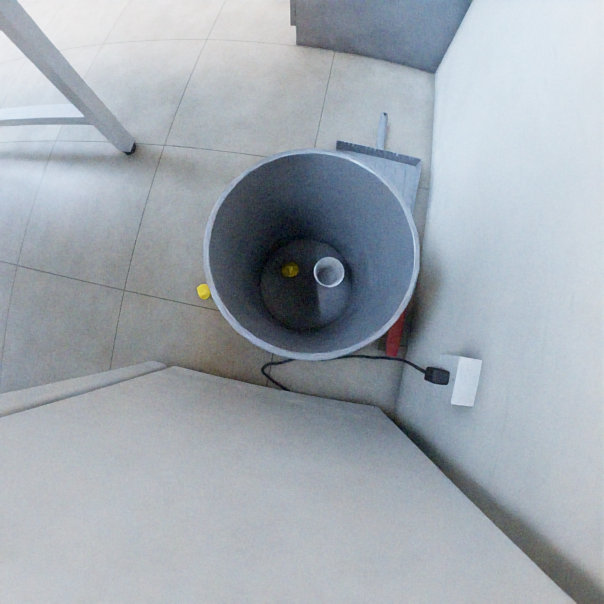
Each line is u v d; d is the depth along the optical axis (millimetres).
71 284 891
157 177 917
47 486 196
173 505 234
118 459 282
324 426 566
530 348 366
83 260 897
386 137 923
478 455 421
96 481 231
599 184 268
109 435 327
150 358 871
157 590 137
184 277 890
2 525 132
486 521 269
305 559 199
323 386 862
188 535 200
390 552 217
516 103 450
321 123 928
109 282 890
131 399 474
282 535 226
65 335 877
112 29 982
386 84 941
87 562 139
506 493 330
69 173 924
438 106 889
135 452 308
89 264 896
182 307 883
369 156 914
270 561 190
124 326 879
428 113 931
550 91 351
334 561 200
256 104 936
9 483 176
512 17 433
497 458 374
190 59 957
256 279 826
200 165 918
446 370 506
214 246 492
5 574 97
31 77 971
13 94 966
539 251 378
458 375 480
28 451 231
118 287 889
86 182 920
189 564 169
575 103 299
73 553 141
